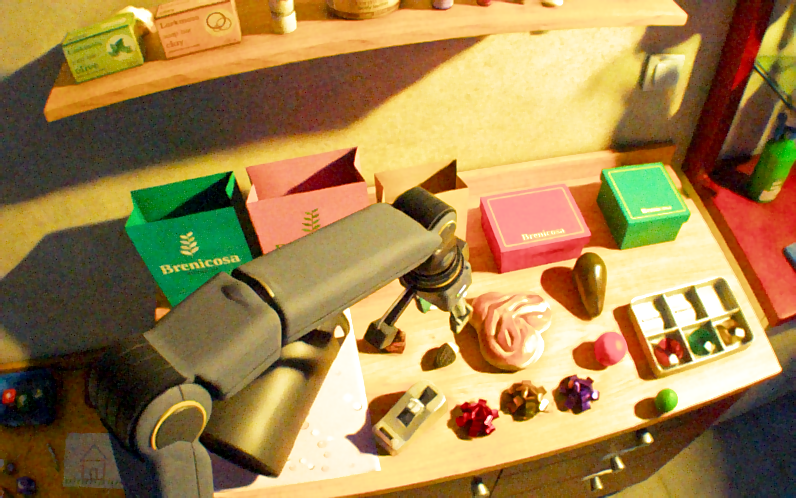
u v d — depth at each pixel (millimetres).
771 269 1029
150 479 362
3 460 1196
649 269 1049
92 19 720
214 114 915
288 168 937
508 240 1013
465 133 1060
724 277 1026
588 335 974
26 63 738
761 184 1097
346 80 918
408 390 880
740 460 1629
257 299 400
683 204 1027
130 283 1206
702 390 891
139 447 338
